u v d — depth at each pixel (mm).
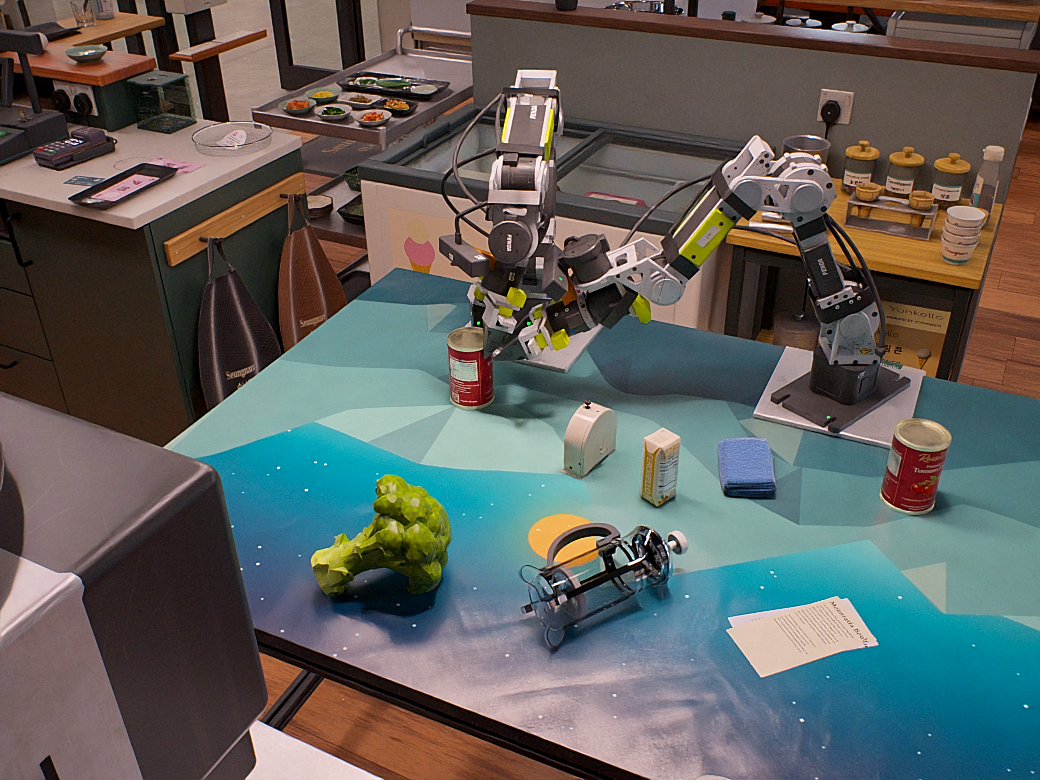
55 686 489
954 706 1117
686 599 1262
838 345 1544
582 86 3011
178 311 2486
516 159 1506
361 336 1835
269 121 3084
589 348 1786
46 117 2679
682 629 1220
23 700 473
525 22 2996
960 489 1437
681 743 1081
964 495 1426
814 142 2686
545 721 1109
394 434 1573
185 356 2545
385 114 3056
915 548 1335
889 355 2733
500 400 1650
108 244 2413
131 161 2598
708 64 2803
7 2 7312
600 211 2452
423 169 2917
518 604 1259
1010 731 1088
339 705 2263
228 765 685
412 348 1796
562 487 1455
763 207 1424
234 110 5971
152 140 2734
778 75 2730
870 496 1427
